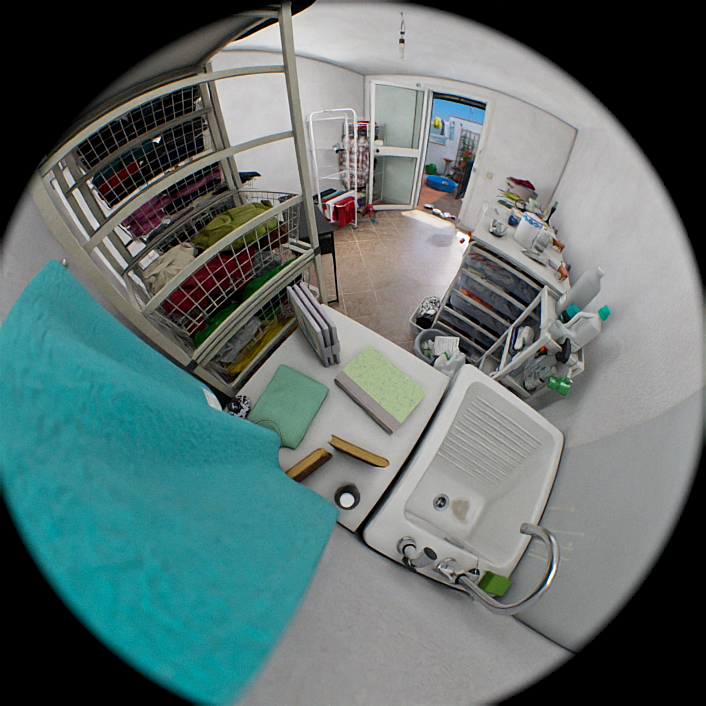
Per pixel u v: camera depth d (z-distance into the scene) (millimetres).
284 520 139
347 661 62
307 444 579
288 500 195
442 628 140
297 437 555
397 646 93
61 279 62
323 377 669
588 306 568
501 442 599
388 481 526
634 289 239
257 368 842
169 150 311
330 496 513
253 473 223
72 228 207
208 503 104
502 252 719
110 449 61
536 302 728
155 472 89
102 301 307
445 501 690
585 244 618
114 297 212
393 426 559
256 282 643
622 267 301
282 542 105
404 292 1974
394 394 599
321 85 1025
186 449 135
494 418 597
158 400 114
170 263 442
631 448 170
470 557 370
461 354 964
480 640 97
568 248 855
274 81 729
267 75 622
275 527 119
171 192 433
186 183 436
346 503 393
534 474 505
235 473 189
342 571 242
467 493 688
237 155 1242
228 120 867
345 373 633
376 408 583
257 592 52
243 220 448
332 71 875
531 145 925
